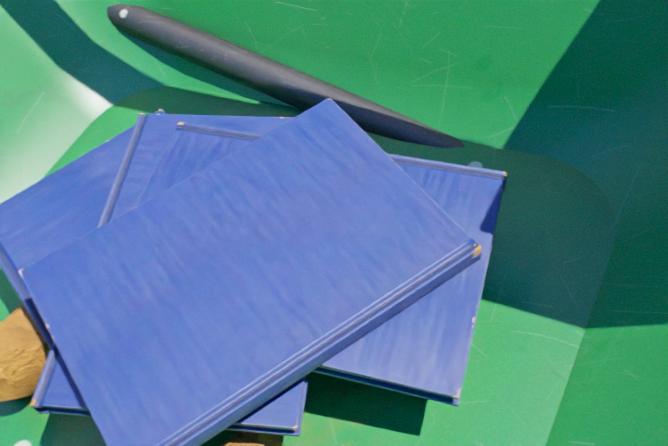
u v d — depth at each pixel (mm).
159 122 474
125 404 342
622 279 413
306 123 431
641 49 446
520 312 420
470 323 360
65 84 610
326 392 414
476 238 387
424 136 516
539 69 481
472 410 391
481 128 505
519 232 454
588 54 462
